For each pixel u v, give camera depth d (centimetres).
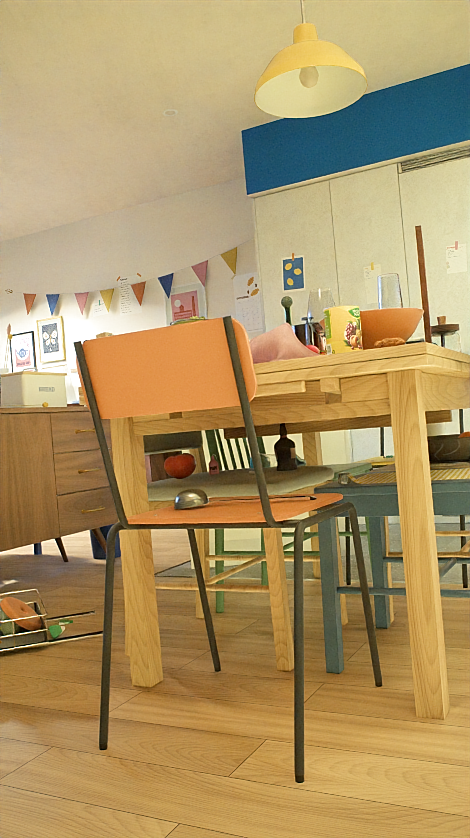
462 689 159.0
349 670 177.5
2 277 625.0
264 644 204.7
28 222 577.7
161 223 547.8
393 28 332.3
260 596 263.3
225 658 195.1
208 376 130.2
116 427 179.4
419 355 138.1
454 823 107.2
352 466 245.9
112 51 332.2
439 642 145.4
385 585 210.7
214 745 141.4
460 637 195.8
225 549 327.5
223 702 163.5
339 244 414.4
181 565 338.4
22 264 613.9
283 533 274.1
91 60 338.6
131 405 139.4
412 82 386.1
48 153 443.5
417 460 145.0
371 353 142.4
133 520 147.5
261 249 437.3
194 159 474.1
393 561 208.6
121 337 135.9
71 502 328.6
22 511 301.4
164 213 546.3
